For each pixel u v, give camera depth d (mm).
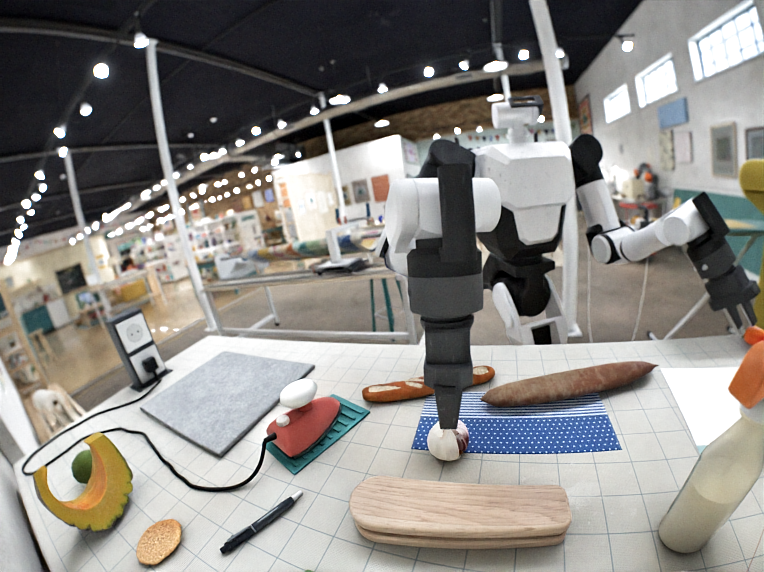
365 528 268
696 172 2878
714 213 375
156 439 479
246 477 387
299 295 4668
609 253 670
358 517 272
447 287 306
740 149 1919
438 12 3677
